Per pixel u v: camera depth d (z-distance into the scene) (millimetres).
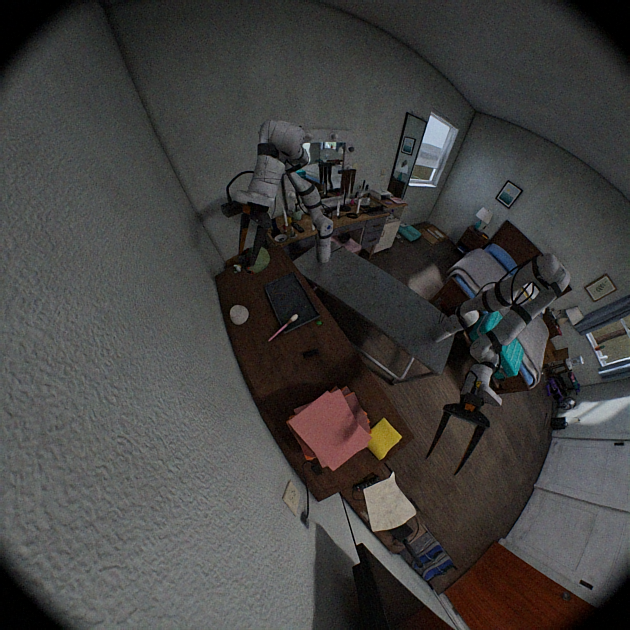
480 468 790
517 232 1208
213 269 896
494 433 947
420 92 518
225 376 455
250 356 639
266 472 298
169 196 440
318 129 722
